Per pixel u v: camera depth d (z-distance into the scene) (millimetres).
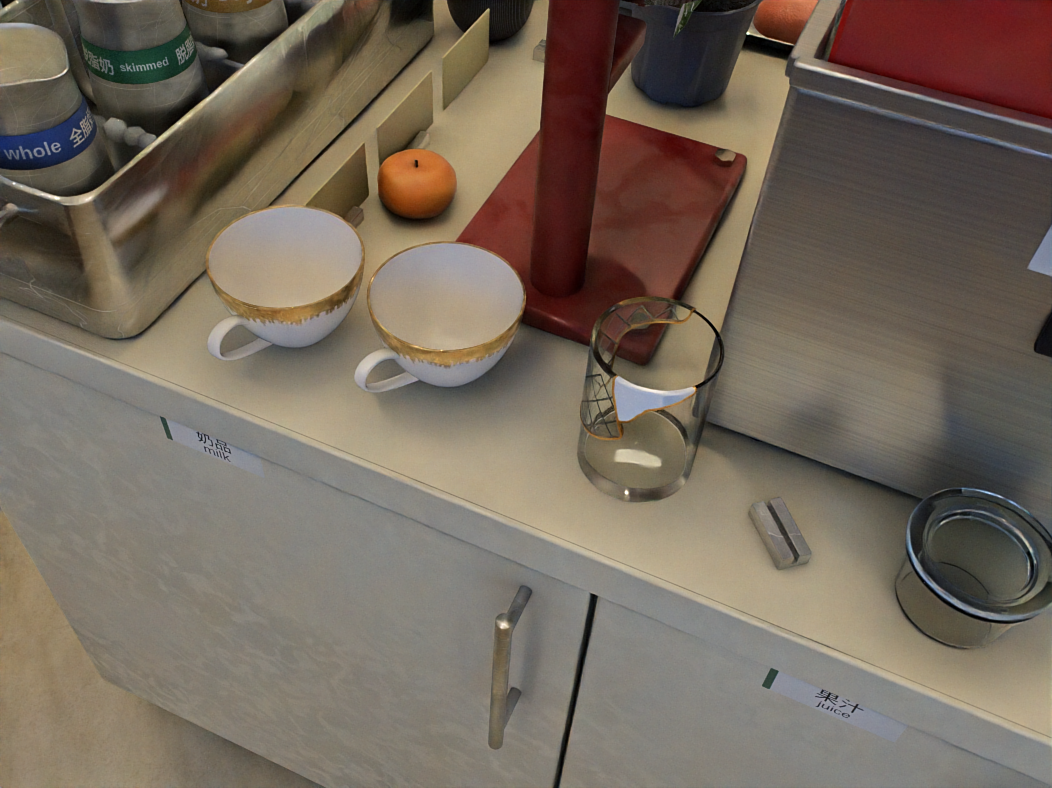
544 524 617
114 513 915
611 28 575
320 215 692
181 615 1029
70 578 1090
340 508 734
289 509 769
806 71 458
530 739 882
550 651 754
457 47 868
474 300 694
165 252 690
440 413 670
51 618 1536
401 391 680
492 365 649
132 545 951
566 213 665
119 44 701
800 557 600
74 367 707
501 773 967
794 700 659
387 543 742
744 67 961
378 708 983
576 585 633
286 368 688
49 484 930
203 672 1128
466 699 880
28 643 1509
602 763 854
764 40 968
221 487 790
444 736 962
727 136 888
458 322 701
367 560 774
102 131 733
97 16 688
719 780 785
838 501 640
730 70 902
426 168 775
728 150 834
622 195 799
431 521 653
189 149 676
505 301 677
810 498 640
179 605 1012
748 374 610
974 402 556
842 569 608
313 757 1179
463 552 705
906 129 465
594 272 740
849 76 453
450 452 649
